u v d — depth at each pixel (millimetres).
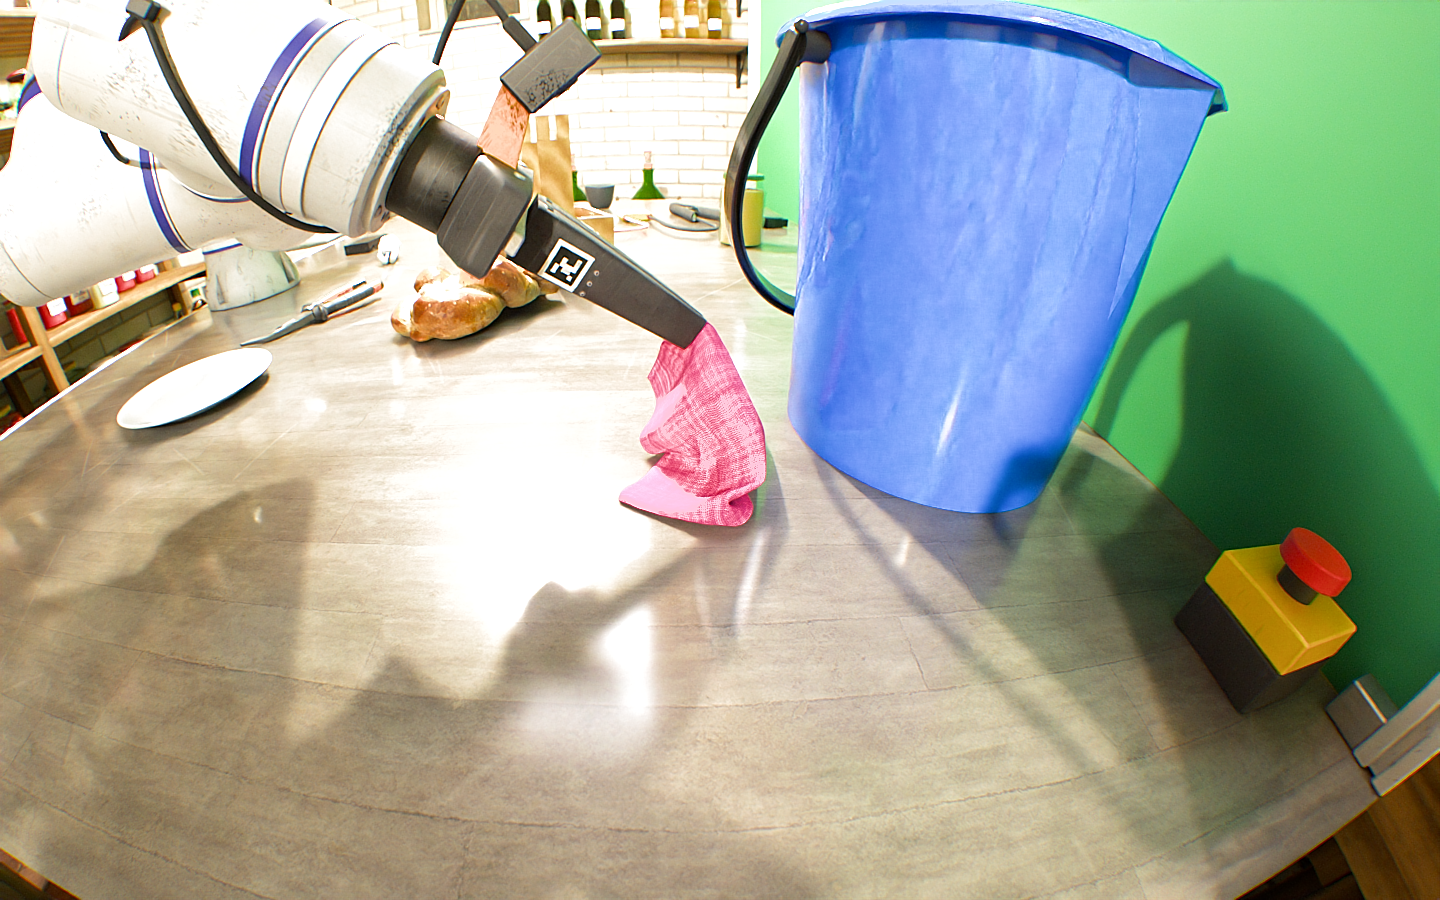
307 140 174
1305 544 125
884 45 181
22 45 734
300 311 746
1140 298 289
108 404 525
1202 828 112
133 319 1490
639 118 2295
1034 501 289
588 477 335
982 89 160
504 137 213
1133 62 120
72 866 129
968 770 162
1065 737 163
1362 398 118
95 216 221
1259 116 144
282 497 334
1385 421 104
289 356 573
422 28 2088
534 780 179
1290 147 130
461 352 528
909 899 130
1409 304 80
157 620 242
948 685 195
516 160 221
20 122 195
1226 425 221
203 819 157
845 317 279
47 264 221
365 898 141
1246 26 125
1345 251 113
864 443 302
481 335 566
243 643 232
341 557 283
